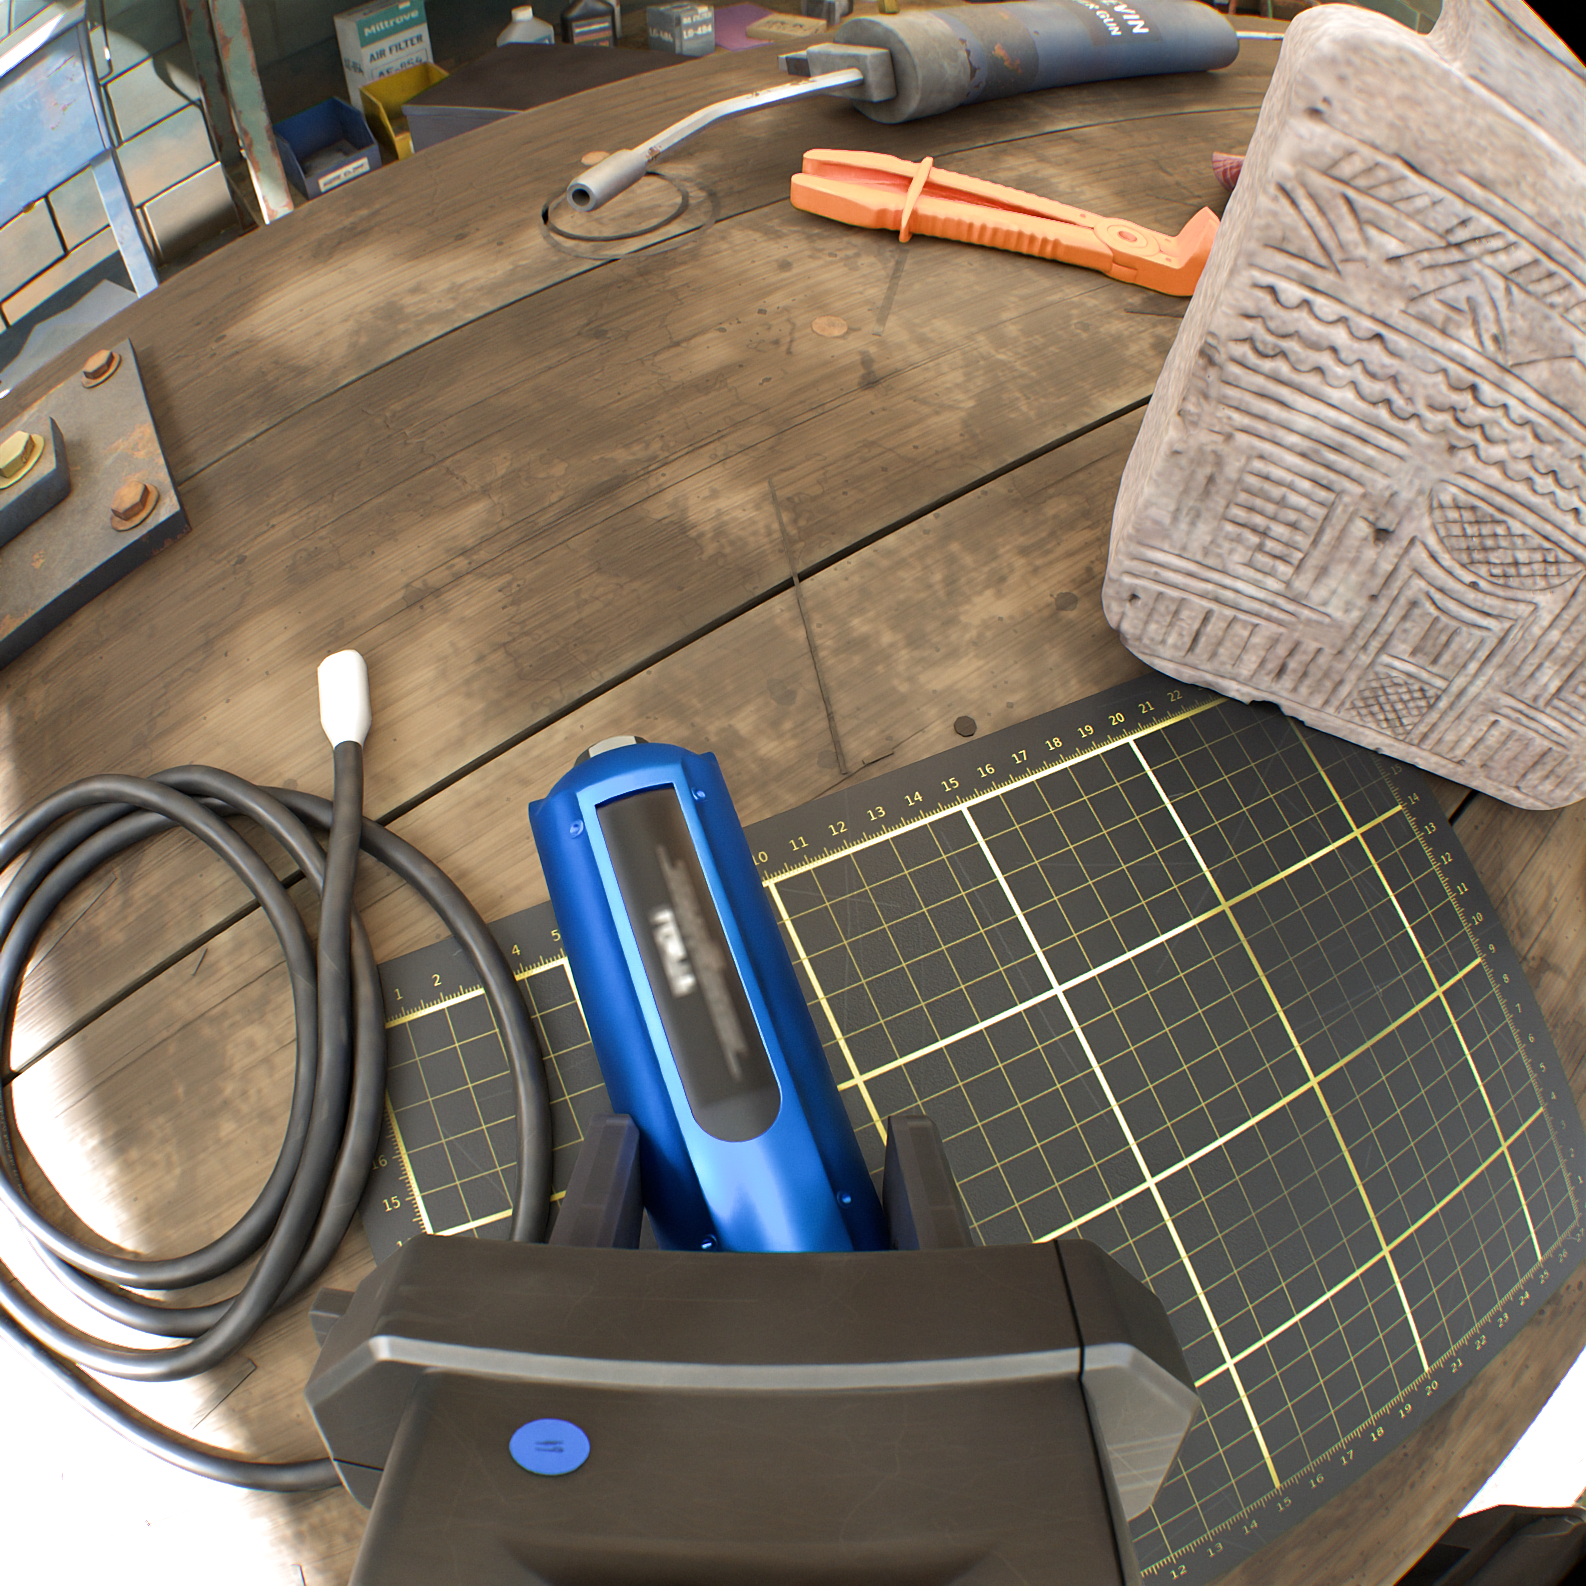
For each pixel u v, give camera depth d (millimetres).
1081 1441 99
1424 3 1995
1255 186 152
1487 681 223
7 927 246
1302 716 266
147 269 1333
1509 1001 231
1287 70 128
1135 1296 127
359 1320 121
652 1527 90
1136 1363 111
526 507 310
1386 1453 179
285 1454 192
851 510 307
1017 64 404
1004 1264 128
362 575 301
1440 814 257
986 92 415
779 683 281
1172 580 243
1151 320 354
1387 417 175
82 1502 175
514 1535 87
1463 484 178
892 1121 192
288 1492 187
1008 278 363
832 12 1842
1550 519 171
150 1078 233
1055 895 250
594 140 421
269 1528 182
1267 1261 208
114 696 285
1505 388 151
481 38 1879
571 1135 226
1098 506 309
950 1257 130
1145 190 405
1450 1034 229
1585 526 166
